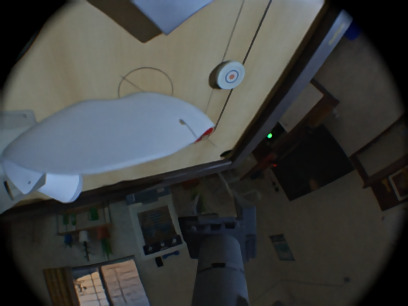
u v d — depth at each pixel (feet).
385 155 1.804
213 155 1.179
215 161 1.292
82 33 0.215
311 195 4.032
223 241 0.529
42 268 3.358
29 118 0.264
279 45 0.445
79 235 4.377
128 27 0.261
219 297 0.294
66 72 0.277
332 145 2.663
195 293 0.341
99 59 0.301
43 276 3.185
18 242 3.335
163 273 5.003
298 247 4.692
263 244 6.561
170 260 5.364
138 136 0.170
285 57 0.509
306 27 0.367
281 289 5.348
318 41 0.396
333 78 2.541
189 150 0.968
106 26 0.232
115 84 0.396
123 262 5.088
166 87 0.492
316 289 3.694
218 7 0.279
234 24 0.340
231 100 0.679
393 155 1.610
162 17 0.240
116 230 5.445
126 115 0.199
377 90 1.624
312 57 0.466
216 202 7.008
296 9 0.293
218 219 0.581
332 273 3.163
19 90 0.213
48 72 0.242
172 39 0.339
